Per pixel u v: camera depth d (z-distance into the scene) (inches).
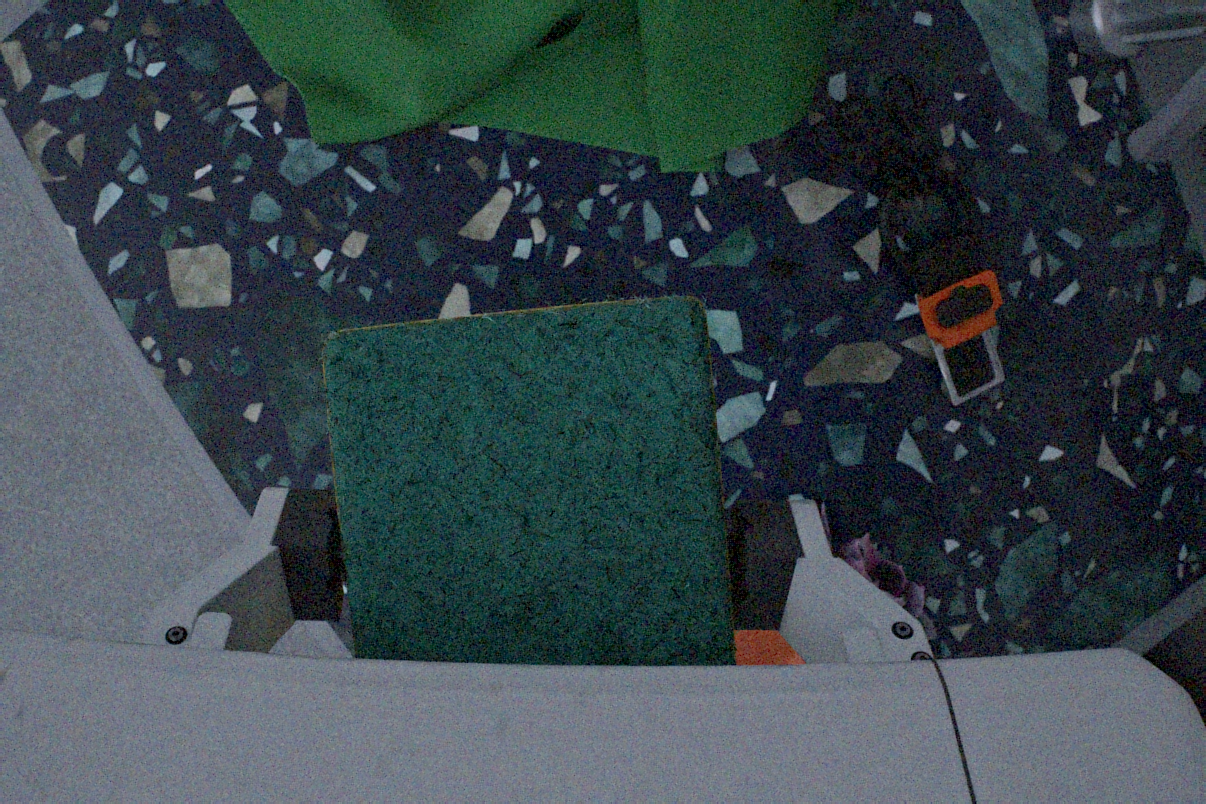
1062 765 4.64
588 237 14.21
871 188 14.27
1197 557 17.15
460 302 14.27
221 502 14.73
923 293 14.62
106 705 4.52
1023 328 15.37
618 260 14.36
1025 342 15.44
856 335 15.08
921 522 16.11
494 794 4.40
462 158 13.69
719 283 14.62
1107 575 16.94
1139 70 14.38
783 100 13.22
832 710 4.92
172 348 13.92
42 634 4.89
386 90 13.01
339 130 12.87
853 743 4.75
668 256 14.42
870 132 14.03
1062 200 14.83
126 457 49.38
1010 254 14.99
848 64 13.88
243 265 13.72
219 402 14.24
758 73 12.94
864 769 4.63
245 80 12.96
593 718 4.80
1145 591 17.18
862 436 15.56
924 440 15.70
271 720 4.60
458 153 13.66
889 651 5.68
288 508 6.43
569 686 4.97
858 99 13.92
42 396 47.82
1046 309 15.32
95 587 51.18
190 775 4.27
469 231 13.99
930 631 14.89
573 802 4.40
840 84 13.95
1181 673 47.97
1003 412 15.74
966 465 15.92
